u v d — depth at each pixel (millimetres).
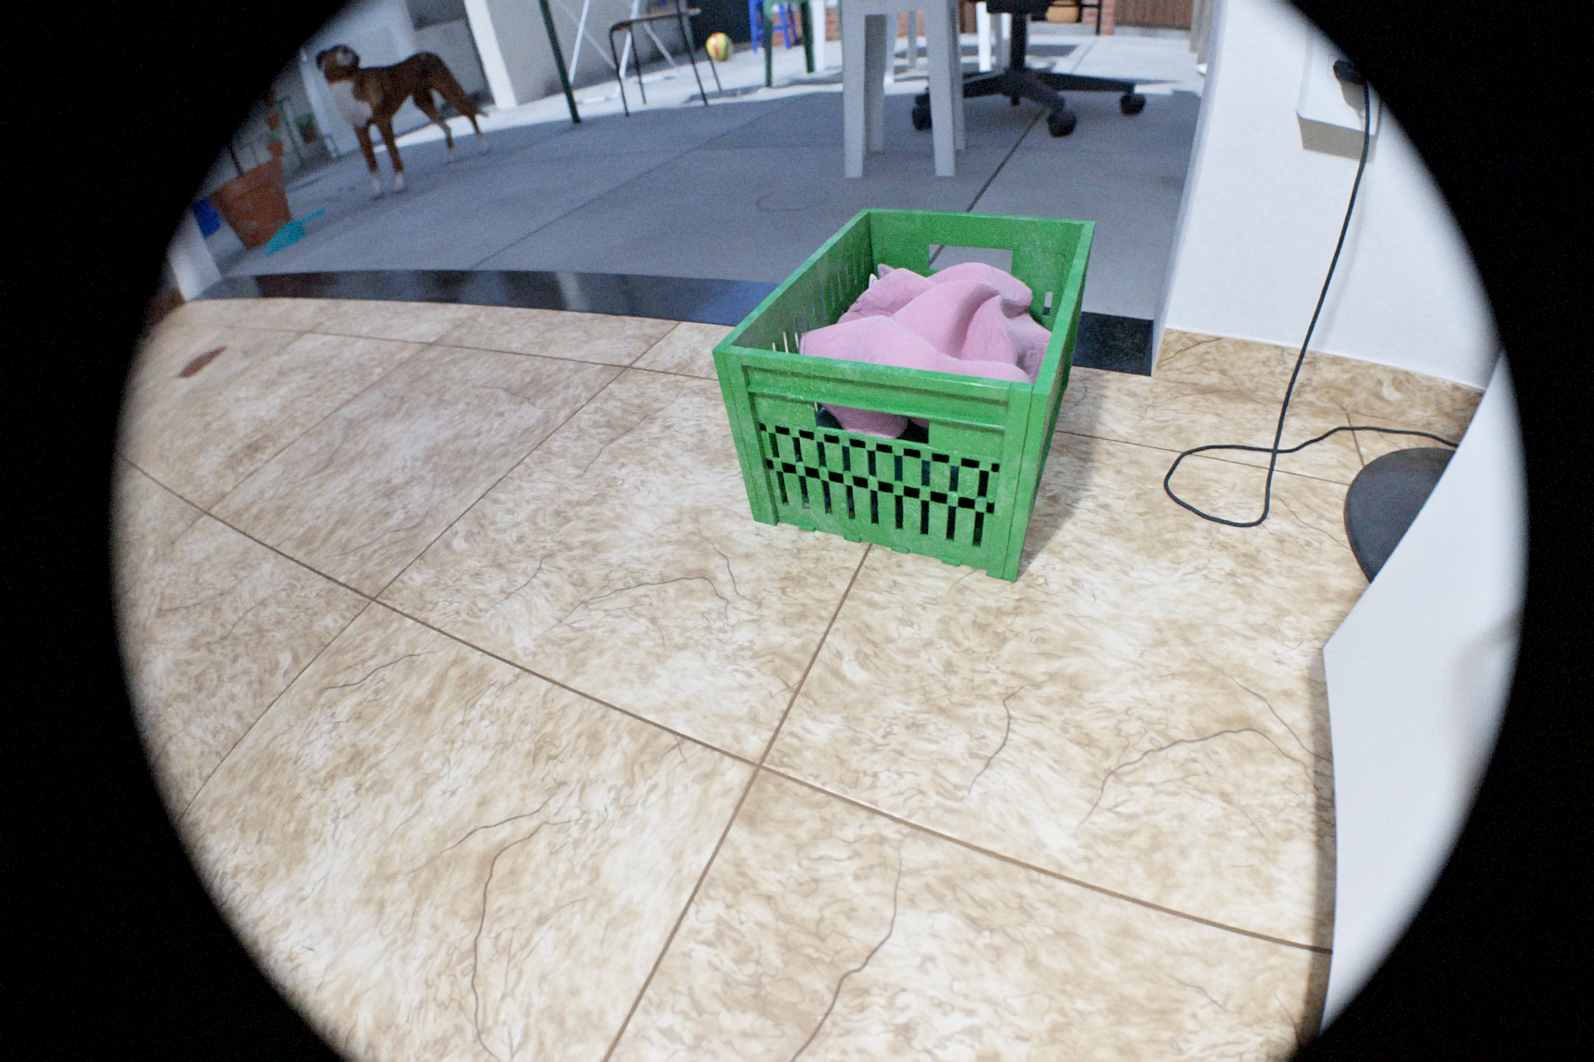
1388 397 705
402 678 603
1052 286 768
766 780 494
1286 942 361
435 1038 370
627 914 429
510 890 446
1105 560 618
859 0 1388
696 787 496
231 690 610
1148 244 1180
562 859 462
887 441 561
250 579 743
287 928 424
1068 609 581
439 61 2549
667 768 510
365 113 2291
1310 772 440
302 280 1763
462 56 5144
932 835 450
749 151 2080
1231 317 743
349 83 2177
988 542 596
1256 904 382
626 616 633
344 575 727
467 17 5392
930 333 659
